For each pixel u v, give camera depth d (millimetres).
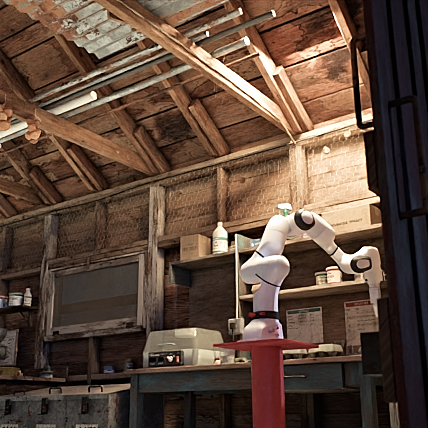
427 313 1342
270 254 2942
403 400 1196
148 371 3653
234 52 4033
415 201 1412
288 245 3791
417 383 1250
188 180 4751
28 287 5609
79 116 4851
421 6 1776
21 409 4132
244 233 4343
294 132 4156
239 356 3769
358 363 2952
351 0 3563
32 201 5440
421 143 1357
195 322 4297
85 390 4079
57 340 5097
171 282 4222
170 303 4605
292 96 4015
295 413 3830
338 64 3852
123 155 4598
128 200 5112
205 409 4215
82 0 3018
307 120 4133
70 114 4140
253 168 4442
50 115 4085
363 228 3488
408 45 1629
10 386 4547
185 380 3527
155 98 4491
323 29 3734
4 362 5405
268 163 4375
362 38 1591
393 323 1242
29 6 3061
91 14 3119
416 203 1416
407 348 1239
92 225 5300
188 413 4067
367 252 3193
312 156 4056
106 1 2833
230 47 3413
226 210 4458
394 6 1553
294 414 3829
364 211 3520
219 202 4437
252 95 3776
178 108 4484
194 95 4362
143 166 4761
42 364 5159
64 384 5058
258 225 4199
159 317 4572
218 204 4438
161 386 3617
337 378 2987
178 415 4332
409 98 1396
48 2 3046
